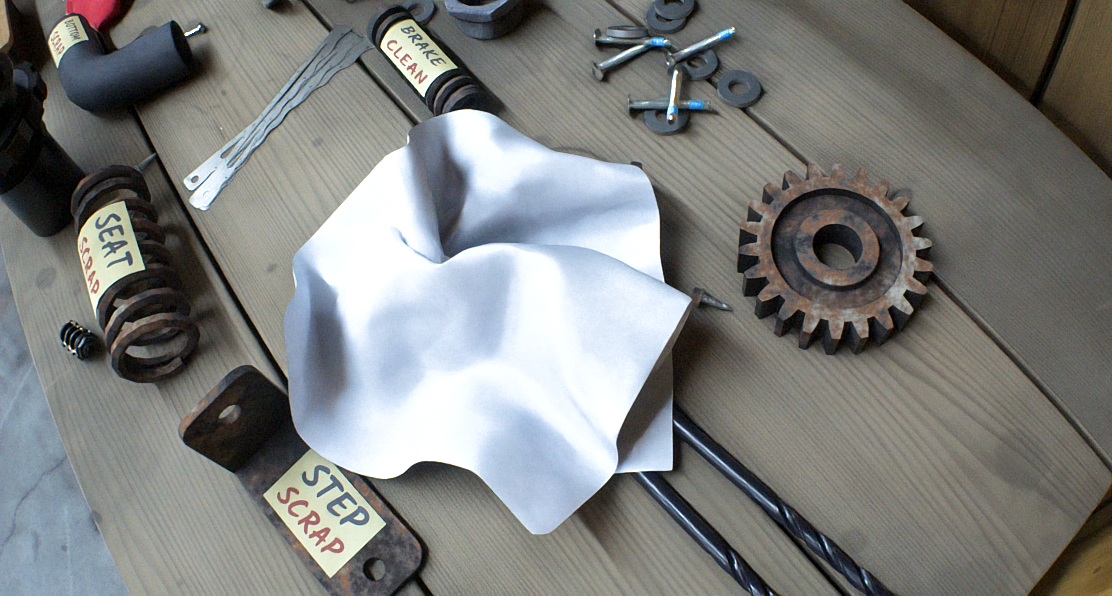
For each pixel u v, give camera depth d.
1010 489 0.396
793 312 0.434
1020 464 0.401
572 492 0.398
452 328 0.431
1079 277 0.441
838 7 0.550
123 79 0.567
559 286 0.406
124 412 0.484
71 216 0.556
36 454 1.440
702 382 0.447
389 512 0.431
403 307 0.431
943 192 0.477
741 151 0.507
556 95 0.544
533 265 0.412
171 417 0.478
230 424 0.422
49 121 0.616
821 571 0.409
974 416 0.417
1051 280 0.443
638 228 0.466
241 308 0.519
